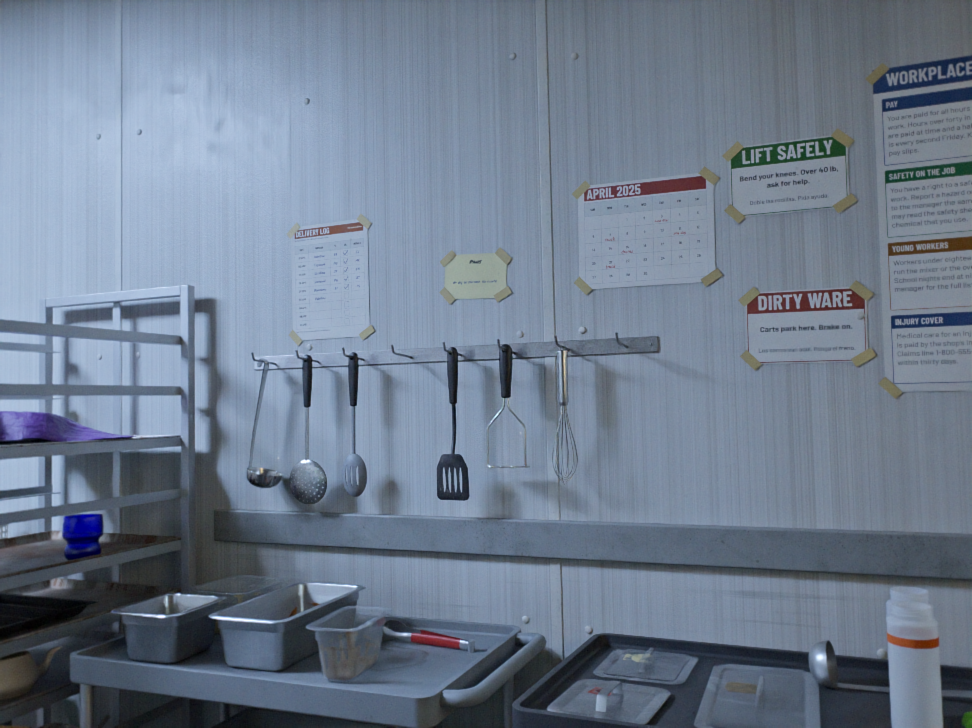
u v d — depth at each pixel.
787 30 1.640
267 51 2.123
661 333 1.711
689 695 1.390
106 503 1.888
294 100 2.085
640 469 1.717
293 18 2.096
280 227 2.086
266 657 1.558
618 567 1.726
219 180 2.166
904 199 1.548
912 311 1.535
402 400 1.935
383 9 1.996
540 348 1.806
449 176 1.911
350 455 1.916
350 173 2.014
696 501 1.671
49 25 2.427
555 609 1.772
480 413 1.858
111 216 2.305
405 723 1.350
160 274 2.229
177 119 2.228
